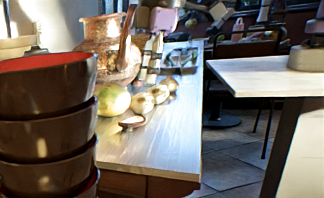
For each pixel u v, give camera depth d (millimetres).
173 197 363
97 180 264
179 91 688
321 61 568
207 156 2089
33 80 197
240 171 1849
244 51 1817
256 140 2230
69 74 200
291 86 510
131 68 643
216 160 2019
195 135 438
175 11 462
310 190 675
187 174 342
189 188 347
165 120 515
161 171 357
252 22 2891
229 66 741
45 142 218
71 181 239
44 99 205
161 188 366
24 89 201
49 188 237
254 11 2882
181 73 881
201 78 786
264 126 2456
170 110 564
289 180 685
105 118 568
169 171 352
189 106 572
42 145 220
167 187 362
